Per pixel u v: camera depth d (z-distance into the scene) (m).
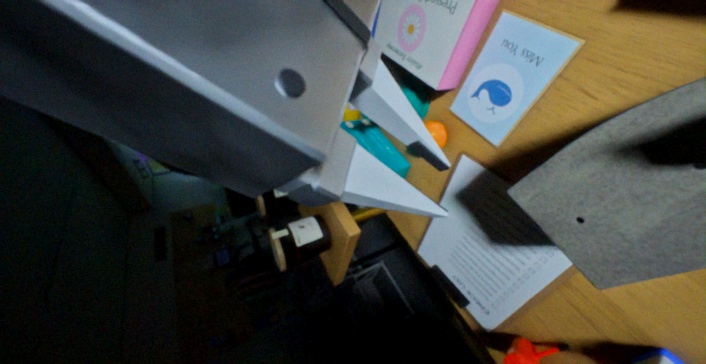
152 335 4.344
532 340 0.394
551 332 0.364
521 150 0.337
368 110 0.115
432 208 0.118
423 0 0.358
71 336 3.199
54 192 3.624
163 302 4.727
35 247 3.038
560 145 0.297
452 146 0.436
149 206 6.033
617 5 0.231
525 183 0.242
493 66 0.339
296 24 0.056
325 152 0.053
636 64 0.230
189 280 5.059
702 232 0.156
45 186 3.483
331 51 0.062
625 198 0.183
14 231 2.822
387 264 2.402
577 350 0.338
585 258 0.214
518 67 0.313
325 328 2.386
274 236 0.378
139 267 5.078
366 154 0.091
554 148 0.303
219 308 4.811
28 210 3.089
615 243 0.194
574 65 0.268
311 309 2.357
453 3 0.320
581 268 0.219
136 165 5.789
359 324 2.171
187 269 5.202
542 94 0.300
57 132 4.080
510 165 0.355
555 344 0.363
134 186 5.488
